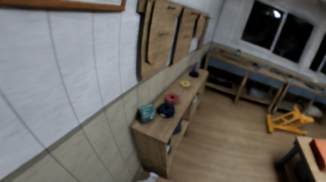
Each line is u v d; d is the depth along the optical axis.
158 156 0.780
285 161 1.428
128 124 0.650
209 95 2.706
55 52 0.187
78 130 0.291
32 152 0.138
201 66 2.770
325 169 0.941
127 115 0.629
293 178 1.217
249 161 1.522
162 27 0.670
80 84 0.289
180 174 1.069
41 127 0.165
